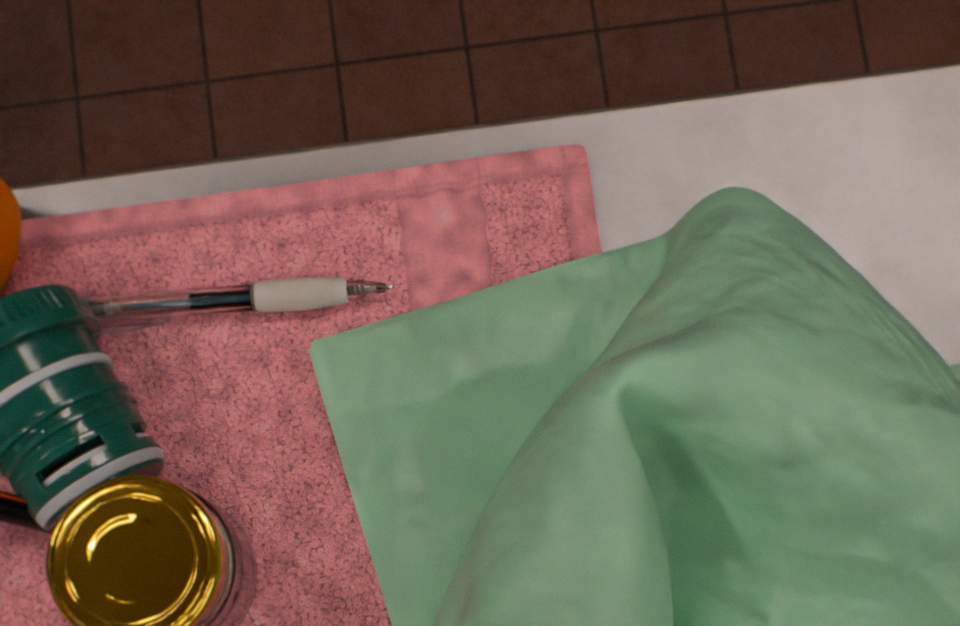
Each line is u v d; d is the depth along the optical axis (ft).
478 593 1.185
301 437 1.478
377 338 1.469
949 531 1.212
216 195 1.517
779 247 1.317
